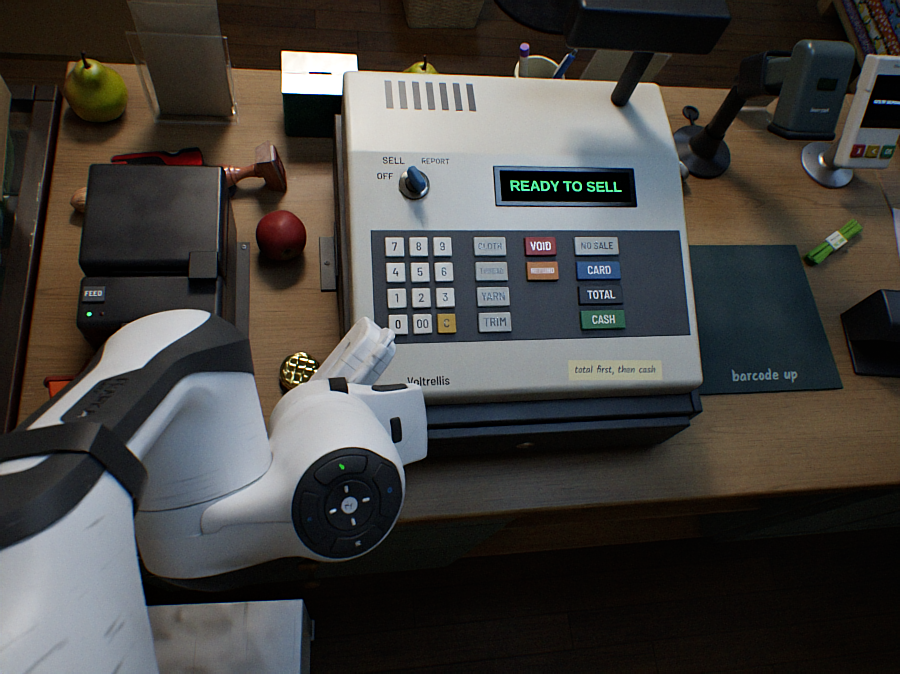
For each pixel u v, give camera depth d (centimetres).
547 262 78.6
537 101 84.2
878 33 247.1
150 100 99.4
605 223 81.2
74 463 29.3
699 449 91.9
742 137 115.4
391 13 236.1
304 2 231.7
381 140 78.1
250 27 223.8
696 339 81.1
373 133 78.3
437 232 77.2
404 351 74.6
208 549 43.5
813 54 82.8
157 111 98.9
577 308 78.9
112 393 35.3
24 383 81.2
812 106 85.5
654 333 80.1
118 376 37.4
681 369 80.1
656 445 91.2
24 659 23.3
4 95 91.4
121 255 74.4
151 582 127.9
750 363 98.1
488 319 76.3
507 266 78.1
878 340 102.9
